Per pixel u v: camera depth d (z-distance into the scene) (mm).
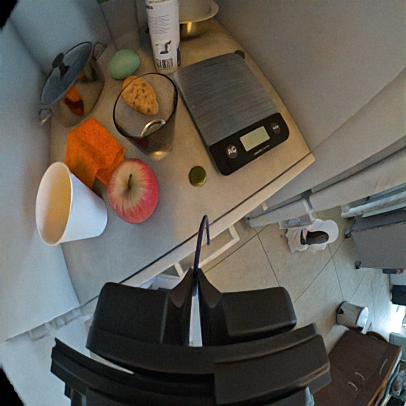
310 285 1129
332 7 110
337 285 1161
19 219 108
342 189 308
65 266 200
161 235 244
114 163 248
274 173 288
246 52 343
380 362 430
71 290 191
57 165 133
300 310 1082
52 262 167
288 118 318
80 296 199
